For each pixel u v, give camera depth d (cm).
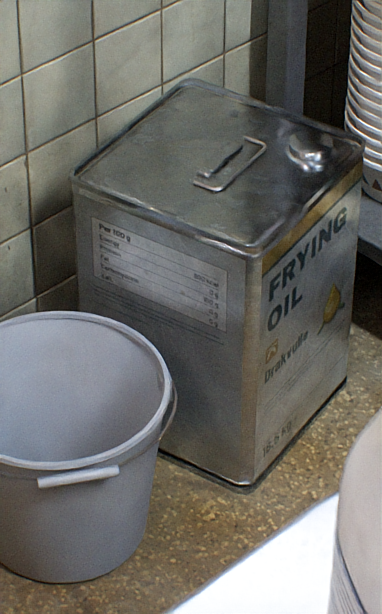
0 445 187.4
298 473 193.1
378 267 222.3
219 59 198.4
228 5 194.7
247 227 171.6
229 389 181.6
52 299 197.5
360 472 45.6
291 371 187.6
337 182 179.6
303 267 179.7
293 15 193.1
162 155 181.4
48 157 185.4
